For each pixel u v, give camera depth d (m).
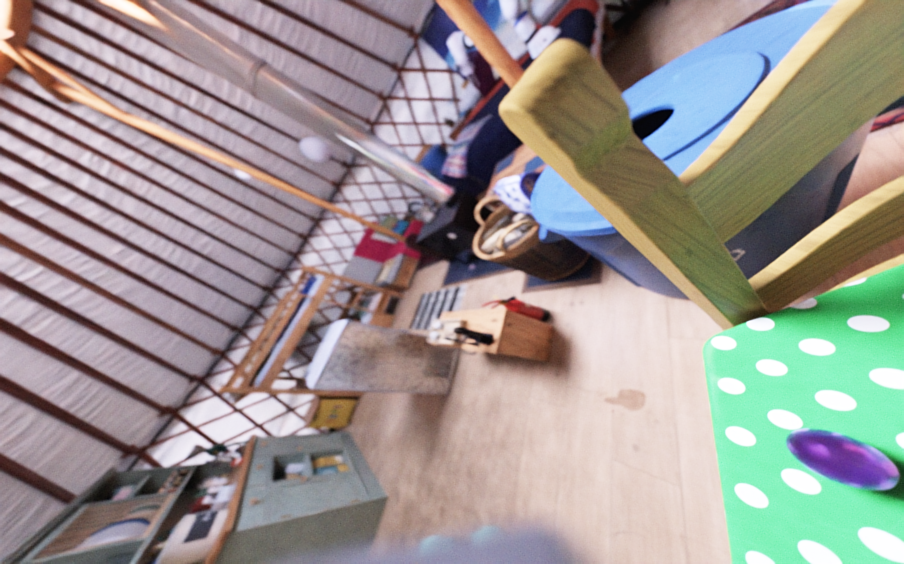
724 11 1.399
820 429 0.171
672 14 1.762
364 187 3.913
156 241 1.986
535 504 0.935
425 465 1.484
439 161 3.114
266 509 1.319
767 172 0.161
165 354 2.225
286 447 2.032
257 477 1.574
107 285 1.736
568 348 1.139
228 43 0.968
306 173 3.134
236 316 3.057
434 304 2.470
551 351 1.199
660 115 0.631
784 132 0.146
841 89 0.135
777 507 0.182
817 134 0.150
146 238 1.911
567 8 1.769
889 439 0.163
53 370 1.500
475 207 1.758
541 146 0.134
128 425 1.944
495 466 1.134
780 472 0.188
